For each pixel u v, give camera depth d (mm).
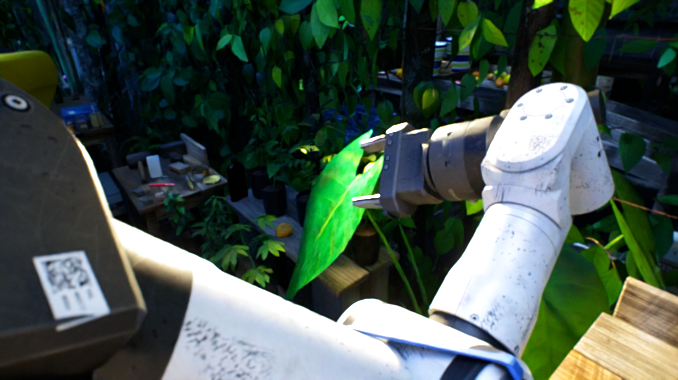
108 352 113
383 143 527
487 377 199
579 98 318
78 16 3781
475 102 1519
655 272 991
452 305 279
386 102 1496
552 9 968
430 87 1209
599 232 2445
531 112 340
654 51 3514
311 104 2007
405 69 1443
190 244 1636
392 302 1972
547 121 320
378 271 1328
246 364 149
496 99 2409
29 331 89
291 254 1412
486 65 1276
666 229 1118
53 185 120
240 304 163
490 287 275
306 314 194
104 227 123
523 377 213
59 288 100
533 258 287
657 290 757
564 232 306
